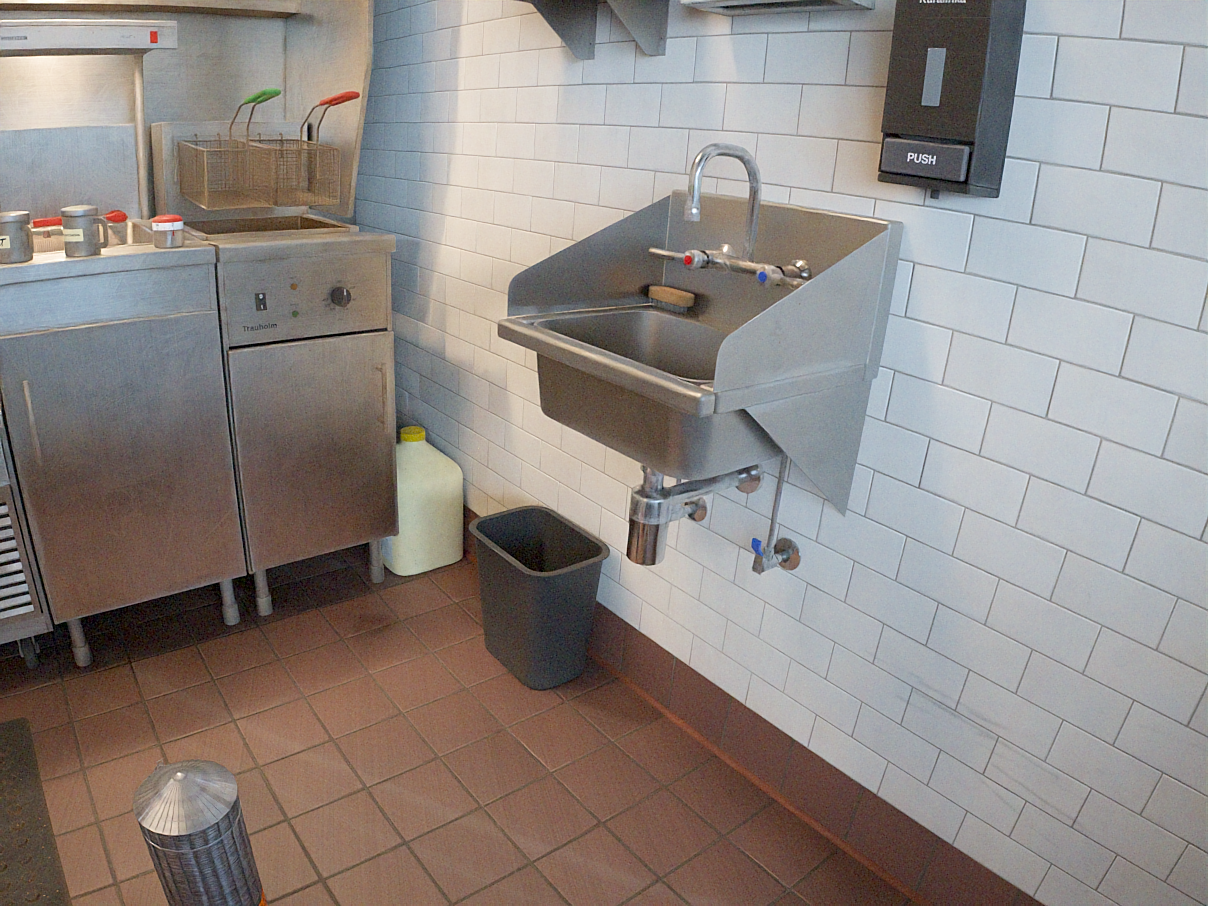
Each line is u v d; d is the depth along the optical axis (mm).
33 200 1768
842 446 1142
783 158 1177
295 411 1712
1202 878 834
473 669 1772
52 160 1765
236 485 1710
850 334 1039
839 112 1083
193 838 924
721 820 1393
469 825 1346
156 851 932
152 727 1482
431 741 1541
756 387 944
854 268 995
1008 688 1043
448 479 2099
